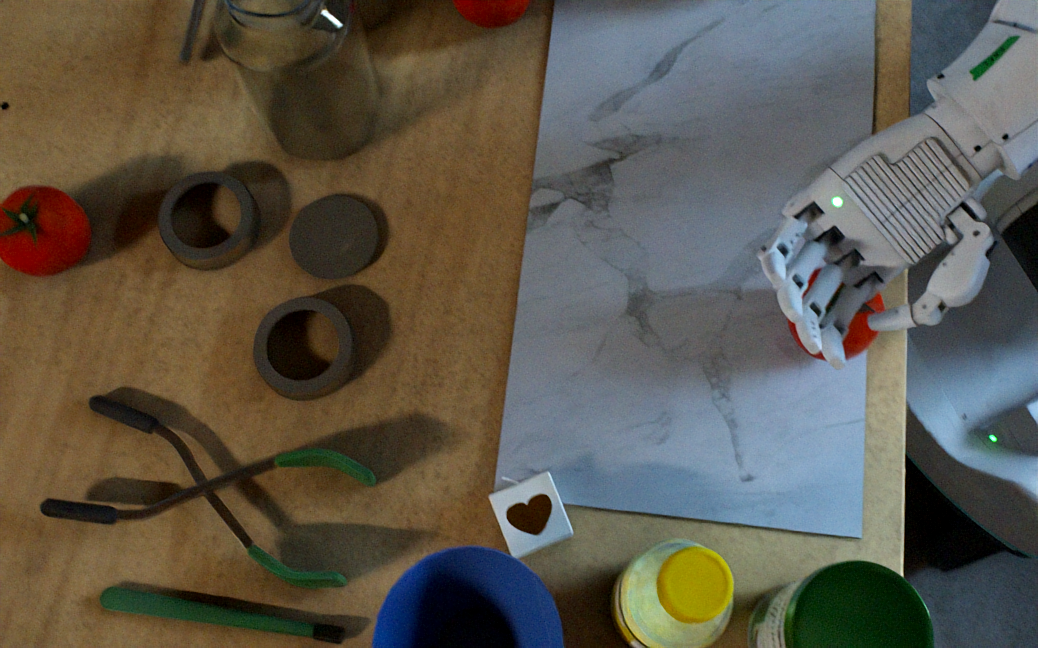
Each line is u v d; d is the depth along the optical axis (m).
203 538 0.755
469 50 0.864
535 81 0.855
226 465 0.770
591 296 0.799
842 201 0.651
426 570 0.684
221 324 0.801
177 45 0.871
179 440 0.764
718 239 0.810
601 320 0.794
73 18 0.880
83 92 0.860
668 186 0.824
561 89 0.850
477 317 0.798
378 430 0.775
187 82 0.861
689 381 0.779
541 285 0.802
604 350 0.787
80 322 0.803
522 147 0.838
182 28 0.875
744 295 0.797
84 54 0.870
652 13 0.868
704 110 0.842
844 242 0.663
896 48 0.857
